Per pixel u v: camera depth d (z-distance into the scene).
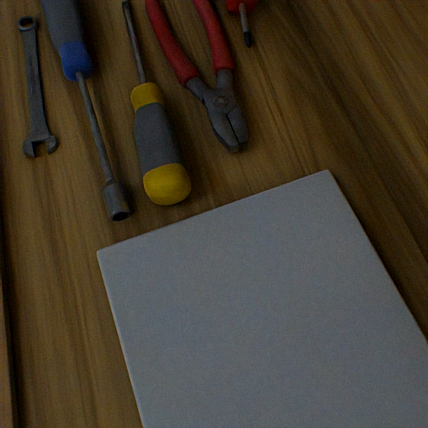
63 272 0.298
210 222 0.294
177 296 0.273
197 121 0.347
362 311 0.264
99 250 0.289
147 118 0.317
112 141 0.343
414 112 0.258
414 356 0.252
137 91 0.335
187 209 0.315
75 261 0.301
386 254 0.294
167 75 0.369
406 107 0.264
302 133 0.338
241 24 0.377
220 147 0.336
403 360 0.252
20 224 0.315
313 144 0.334
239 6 0.381
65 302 0.289
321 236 0.286
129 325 0.267
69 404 0.262
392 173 0.301
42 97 0.365
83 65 0.352
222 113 0.333
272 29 0.387
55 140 0.339
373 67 0.288
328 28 0.335
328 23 0.332
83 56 0.351
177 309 0.270
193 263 0.282
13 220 0.317
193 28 0.391
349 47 0.311
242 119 0.330
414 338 0.257
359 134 0.332
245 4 0.381
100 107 0.358
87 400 0.263
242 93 0.358
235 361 0.255
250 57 0.374
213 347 0.259
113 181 0.311
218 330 0.263
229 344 0.260
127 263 0.284
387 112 0.286
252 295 0.272
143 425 0.244
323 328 0.261
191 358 0.257
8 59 0.385
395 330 0.259
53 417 0.260
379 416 0.240
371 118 0.308
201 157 0.333
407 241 0.297
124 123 0.350
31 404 0.263
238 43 0.381
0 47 0.391
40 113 0.352
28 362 0.274
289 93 0.355
